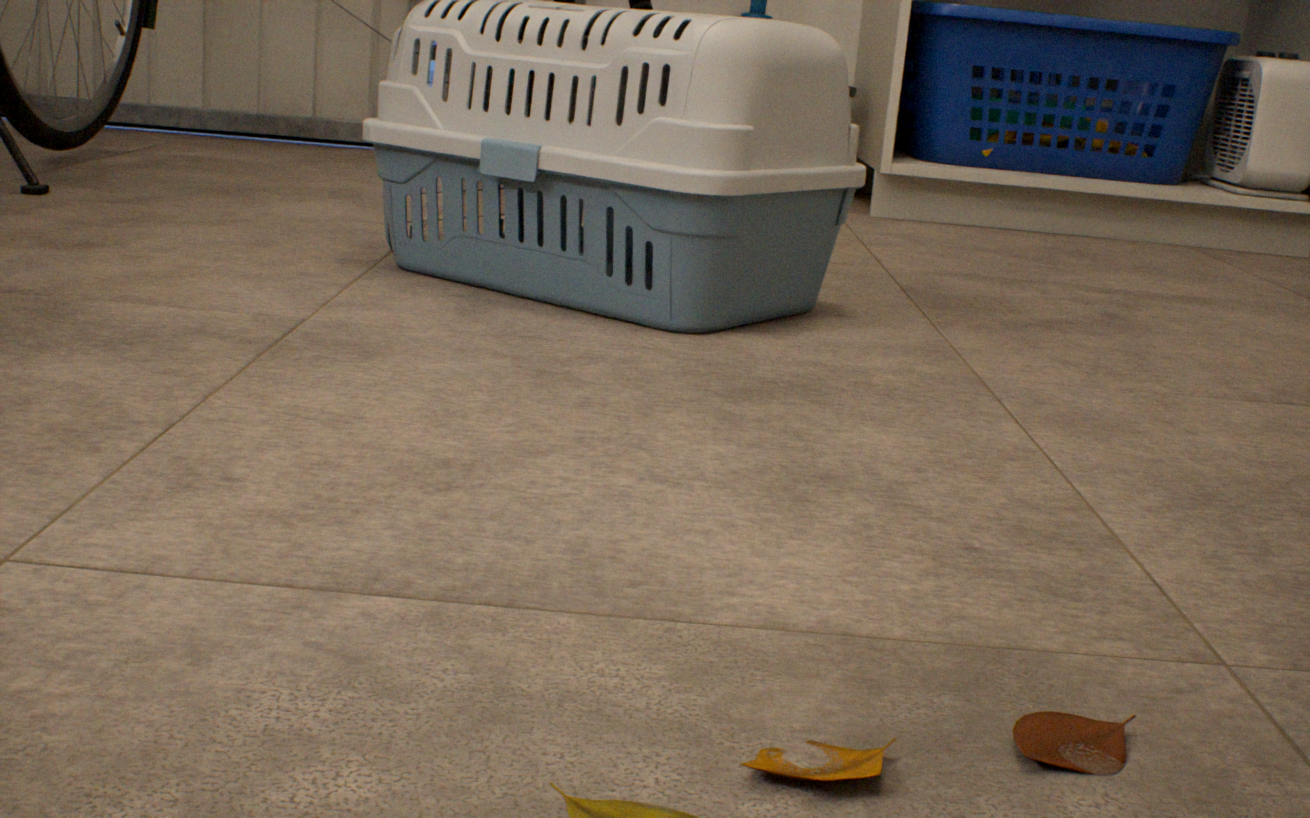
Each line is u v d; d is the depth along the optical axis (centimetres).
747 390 118.6
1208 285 202.5
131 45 250.9
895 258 200.6
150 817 49.9
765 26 135.7
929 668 68.2
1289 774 60.3
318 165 251.5
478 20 146.3
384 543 78.0
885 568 80.8
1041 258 214.2
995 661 69.3
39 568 70.5
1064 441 111.4
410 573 74.2
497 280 149.5
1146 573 83.8
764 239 139.9
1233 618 77.6
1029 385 129.6
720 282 136.6
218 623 66.3
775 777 56.9
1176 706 66.1
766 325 146.0
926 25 241.8
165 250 158.4
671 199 132.7
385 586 72.2
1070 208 246.0
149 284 139.7
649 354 128.5
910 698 64.6
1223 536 91.5
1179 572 84.1
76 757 53.6
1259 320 176.5
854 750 59.0
